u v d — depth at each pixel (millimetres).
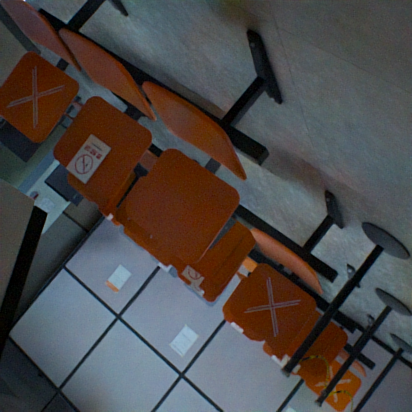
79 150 3128
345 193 3471
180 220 2820
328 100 2621
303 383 6791
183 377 7190
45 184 9149
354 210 3612
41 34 3177
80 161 3105
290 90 2811
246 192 5235
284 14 2273
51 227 8879
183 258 2749
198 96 3887
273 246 3640
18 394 7508
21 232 63
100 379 7488
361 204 3437
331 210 3785
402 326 5351
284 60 2595
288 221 5043
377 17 1891
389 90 2203
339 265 5084
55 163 9248
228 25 2694
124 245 8115
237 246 4064
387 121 2408
